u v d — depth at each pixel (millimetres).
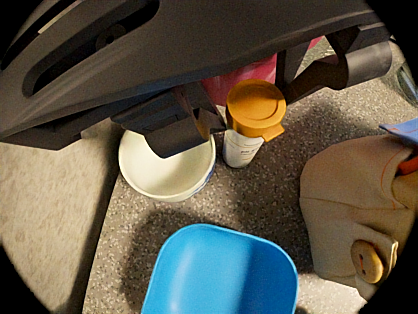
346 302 146
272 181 187
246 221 176
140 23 53
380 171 90
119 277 163
